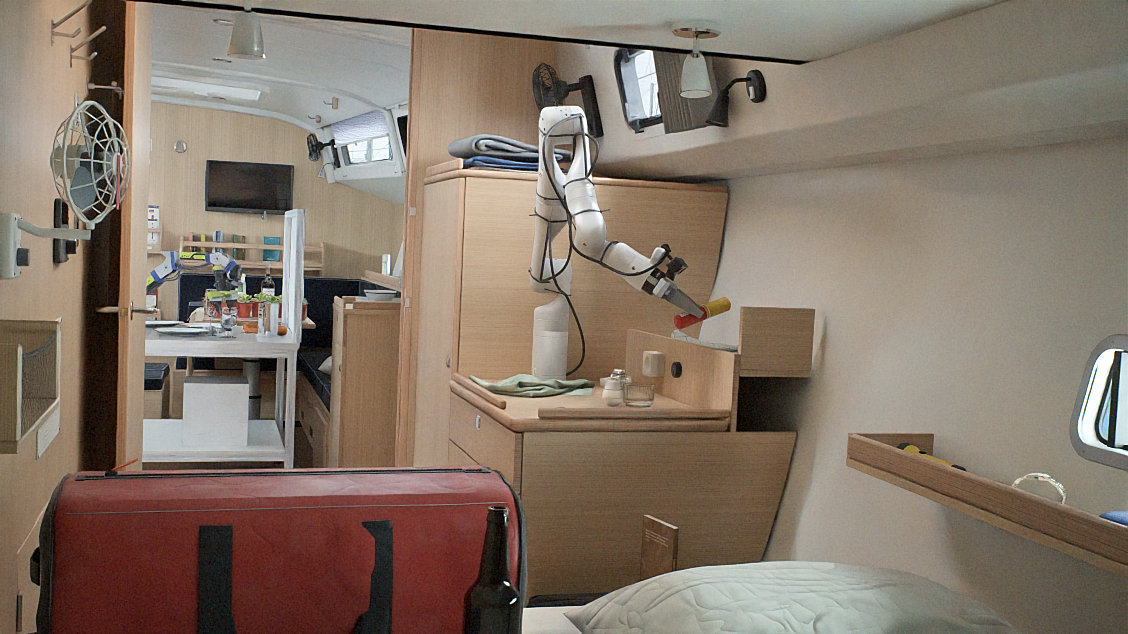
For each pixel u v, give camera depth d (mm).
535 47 3793
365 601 1485
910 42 1935
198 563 1432
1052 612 1819
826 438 2602
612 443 2601
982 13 1731
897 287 2478
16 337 1521
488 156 3426
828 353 2669
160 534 1428
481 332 3229
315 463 6147
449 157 3743
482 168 3374
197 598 1431
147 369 6685
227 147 7876
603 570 2617
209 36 4775
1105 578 1728
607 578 2621
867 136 2260
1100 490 1779
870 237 2620
